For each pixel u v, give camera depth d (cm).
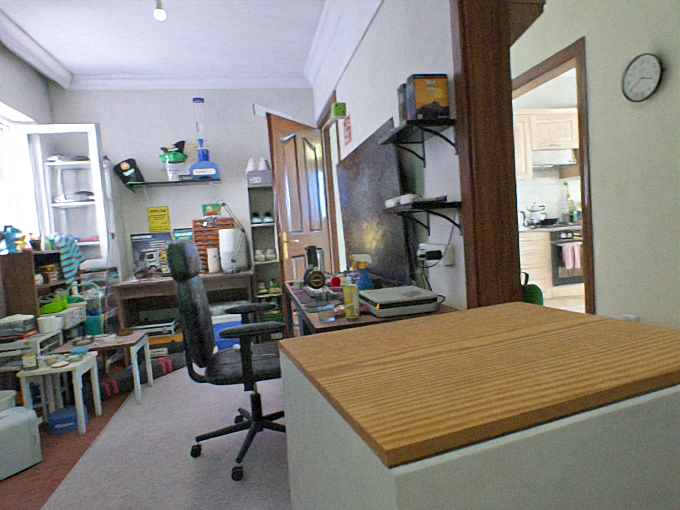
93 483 192.4
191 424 246.4
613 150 272.9
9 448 204.6
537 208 491.5
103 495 182.5
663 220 243.9
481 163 149.0
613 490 62.5
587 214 297.3
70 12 293.5
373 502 56.9
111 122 414.1
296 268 393.9
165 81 418.3
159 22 315.8
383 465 52.7
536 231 450.7
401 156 217.4
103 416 269.6
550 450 57.9
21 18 296.3
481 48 147.0
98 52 356.7
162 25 320.5
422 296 161.6
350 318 158.1
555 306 470.5
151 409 273.3
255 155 442.5
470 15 145.6
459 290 167.8
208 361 192.7
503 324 107.1
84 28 316.2
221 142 435.2
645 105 248.6
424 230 196.7
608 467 61.9
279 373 192.5
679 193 233.5
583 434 60.0
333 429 70.8
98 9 292.4
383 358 87.1
